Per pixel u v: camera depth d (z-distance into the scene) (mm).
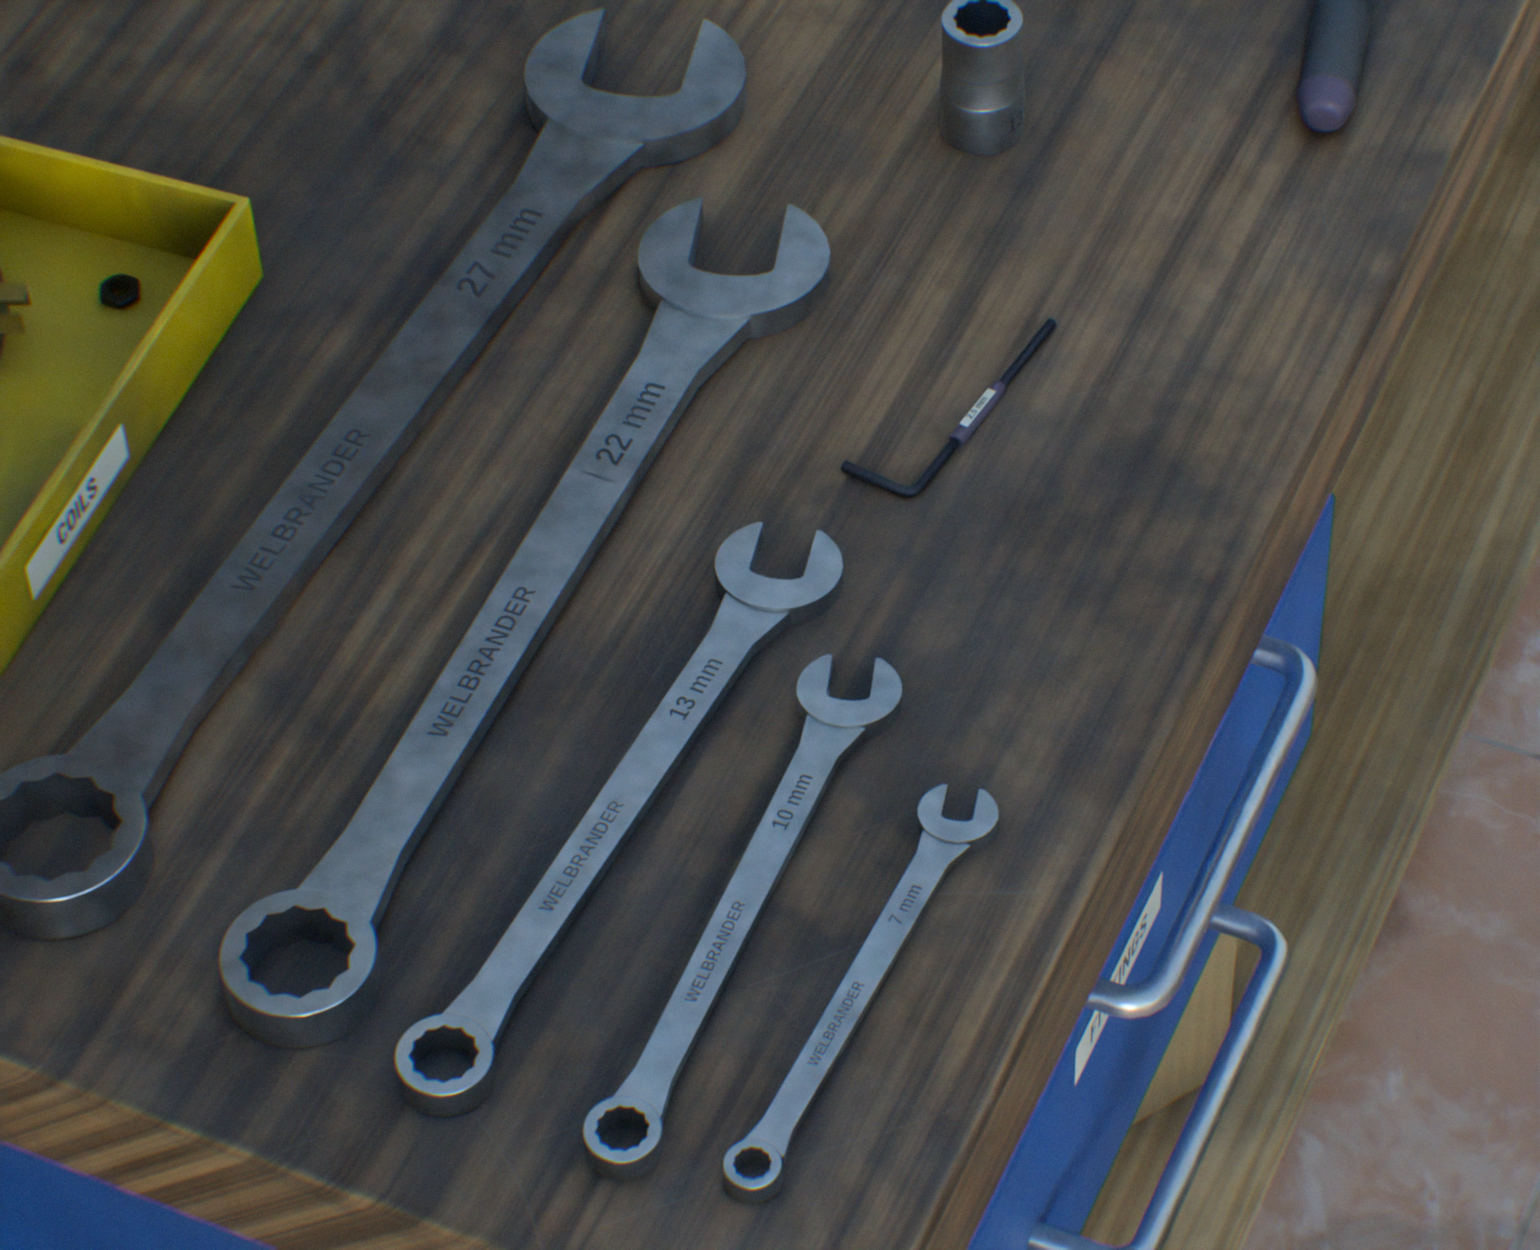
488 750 939
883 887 912
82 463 969
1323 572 1317
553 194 1050
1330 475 1031
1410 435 1910
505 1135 869
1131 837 928
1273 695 1296
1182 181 1063
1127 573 973
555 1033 886
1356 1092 1905
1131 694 948
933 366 1019
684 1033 880
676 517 987
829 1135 868
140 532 986
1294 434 1002
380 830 913
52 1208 1101
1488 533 1868
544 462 999
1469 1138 1887
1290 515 996
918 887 906
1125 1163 1644
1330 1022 1689
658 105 1070
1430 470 1895
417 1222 857
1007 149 1071
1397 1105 1900
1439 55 1095
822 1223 853
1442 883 1986
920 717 944
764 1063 881
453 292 1025
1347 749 1785
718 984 888
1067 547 979
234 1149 869
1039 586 970
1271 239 1048
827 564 968
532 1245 850
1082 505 988
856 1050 883
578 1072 880
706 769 935
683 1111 873
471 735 931
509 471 997
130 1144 886
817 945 901
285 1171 866
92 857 920
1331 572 1853
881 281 1040
